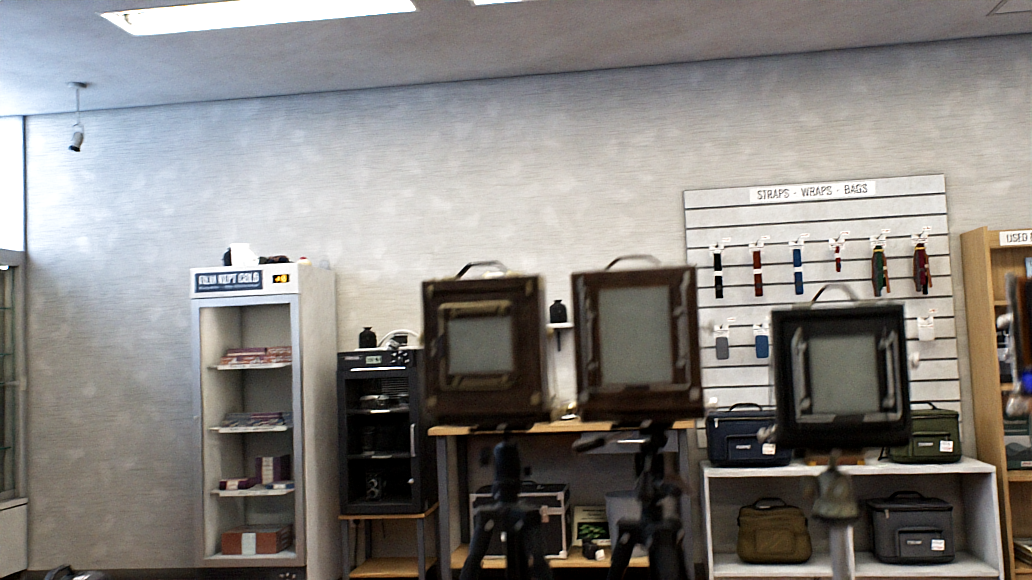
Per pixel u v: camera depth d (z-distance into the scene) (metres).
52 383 5.006
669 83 4.637
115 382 4.956
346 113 4.867
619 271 1.619
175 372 4.912
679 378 1.578
